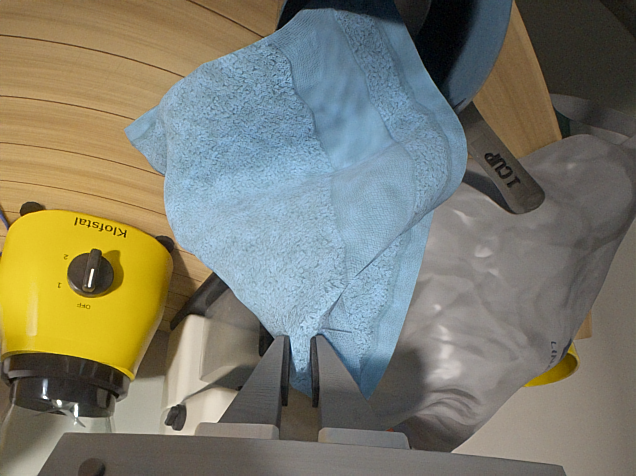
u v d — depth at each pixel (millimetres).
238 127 85
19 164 155
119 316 232
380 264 102
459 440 168
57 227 198
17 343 222
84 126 126
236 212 115
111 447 69
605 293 117
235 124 83
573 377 178
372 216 67
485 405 122
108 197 196
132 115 118
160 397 494
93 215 208
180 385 342
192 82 71
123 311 232
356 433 65
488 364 106
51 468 72
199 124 90
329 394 79
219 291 286
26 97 99
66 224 199
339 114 64
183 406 308
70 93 100
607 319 122
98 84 95
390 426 160
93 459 66
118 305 228
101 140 139
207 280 282
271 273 102
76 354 230
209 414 263
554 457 211
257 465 54
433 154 50
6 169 159
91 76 89
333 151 81
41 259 200
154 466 62
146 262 228
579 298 70
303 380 107
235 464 55
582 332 132
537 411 234
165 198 143
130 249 219
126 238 216
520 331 94
